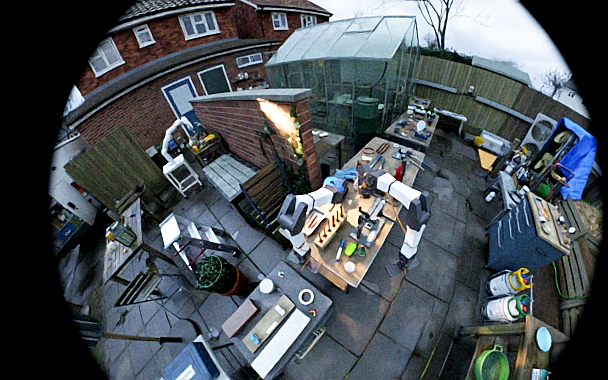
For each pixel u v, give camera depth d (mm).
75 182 1420
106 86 2483
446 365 903
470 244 1617
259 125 1343
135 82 2174
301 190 1656
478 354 746
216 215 2237
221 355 1079
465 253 1554
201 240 1331
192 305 1380
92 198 1839
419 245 1709
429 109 3822
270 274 855
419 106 2800
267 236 1933
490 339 787
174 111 3560
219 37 4918
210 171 1989
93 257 1710
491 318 965
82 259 1648
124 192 2335
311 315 707
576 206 1045
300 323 641
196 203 2458
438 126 3812
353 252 865
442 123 3824
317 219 1010
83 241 2004
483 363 689
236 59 4240
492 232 1490
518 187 1472
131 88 2200
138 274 828
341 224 945
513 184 1563
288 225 533
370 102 2012
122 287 1409
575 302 630
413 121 2125
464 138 3302
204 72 3676
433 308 1258
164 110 3302
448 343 1022
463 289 1309
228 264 1264
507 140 2784
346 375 994
